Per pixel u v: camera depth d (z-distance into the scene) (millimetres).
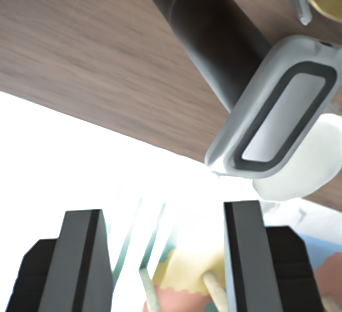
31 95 458
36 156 1495
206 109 534
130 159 1621
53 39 434
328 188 684
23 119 1409
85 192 1638
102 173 1616
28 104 1388
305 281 108
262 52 279
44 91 460
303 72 259
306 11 439
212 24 299
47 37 431
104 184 1645
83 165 1572
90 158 1565
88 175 1601
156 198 1753
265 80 256
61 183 1584
